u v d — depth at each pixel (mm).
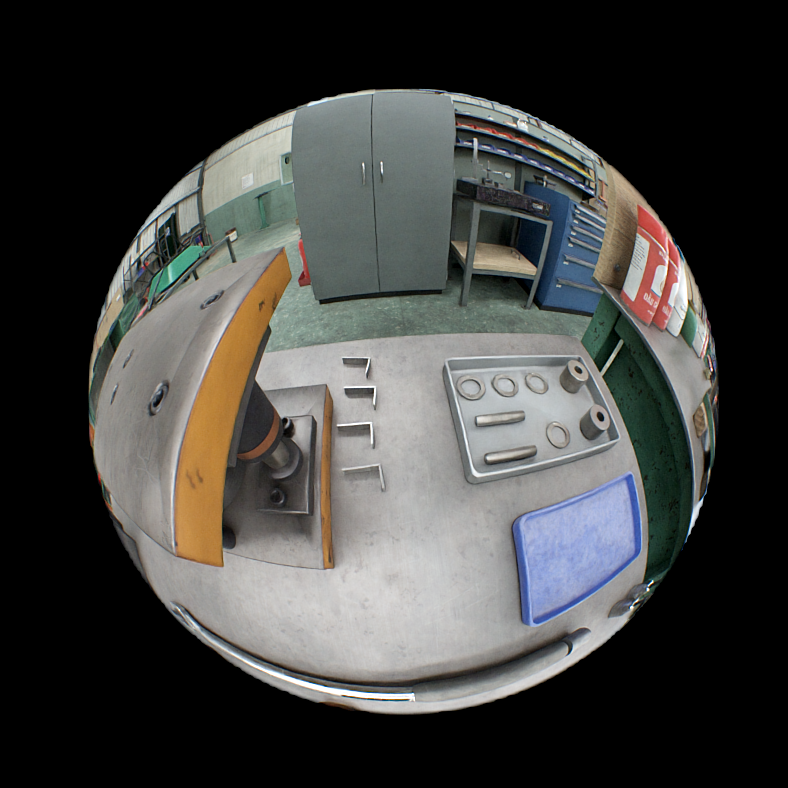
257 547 115
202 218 2821
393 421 192
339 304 1636
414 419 193
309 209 1021
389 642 98
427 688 54
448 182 959
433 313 1554
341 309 1599
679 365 162
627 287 197
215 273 91
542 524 140
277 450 120
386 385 212
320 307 1628
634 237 151
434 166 864
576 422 185
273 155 2243
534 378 212
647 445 242
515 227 1439
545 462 151
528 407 194
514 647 84
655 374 193
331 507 155
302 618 104
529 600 99
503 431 183
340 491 162
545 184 986
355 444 182
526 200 932
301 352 237
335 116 417
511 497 156
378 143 701
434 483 165
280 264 94
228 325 59
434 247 1344
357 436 185
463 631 101
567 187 1048
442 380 214
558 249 1174
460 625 105
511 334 250
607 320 280
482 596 117
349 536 144
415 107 404
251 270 81
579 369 195
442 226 1220
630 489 137
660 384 184
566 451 170
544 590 110
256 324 77
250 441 90
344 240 1245
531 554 128
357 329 1470
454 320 1515
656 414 222
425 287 1594
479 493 160
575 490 154
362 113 436
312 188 904
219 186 2291
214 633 59
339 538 143
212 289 78
